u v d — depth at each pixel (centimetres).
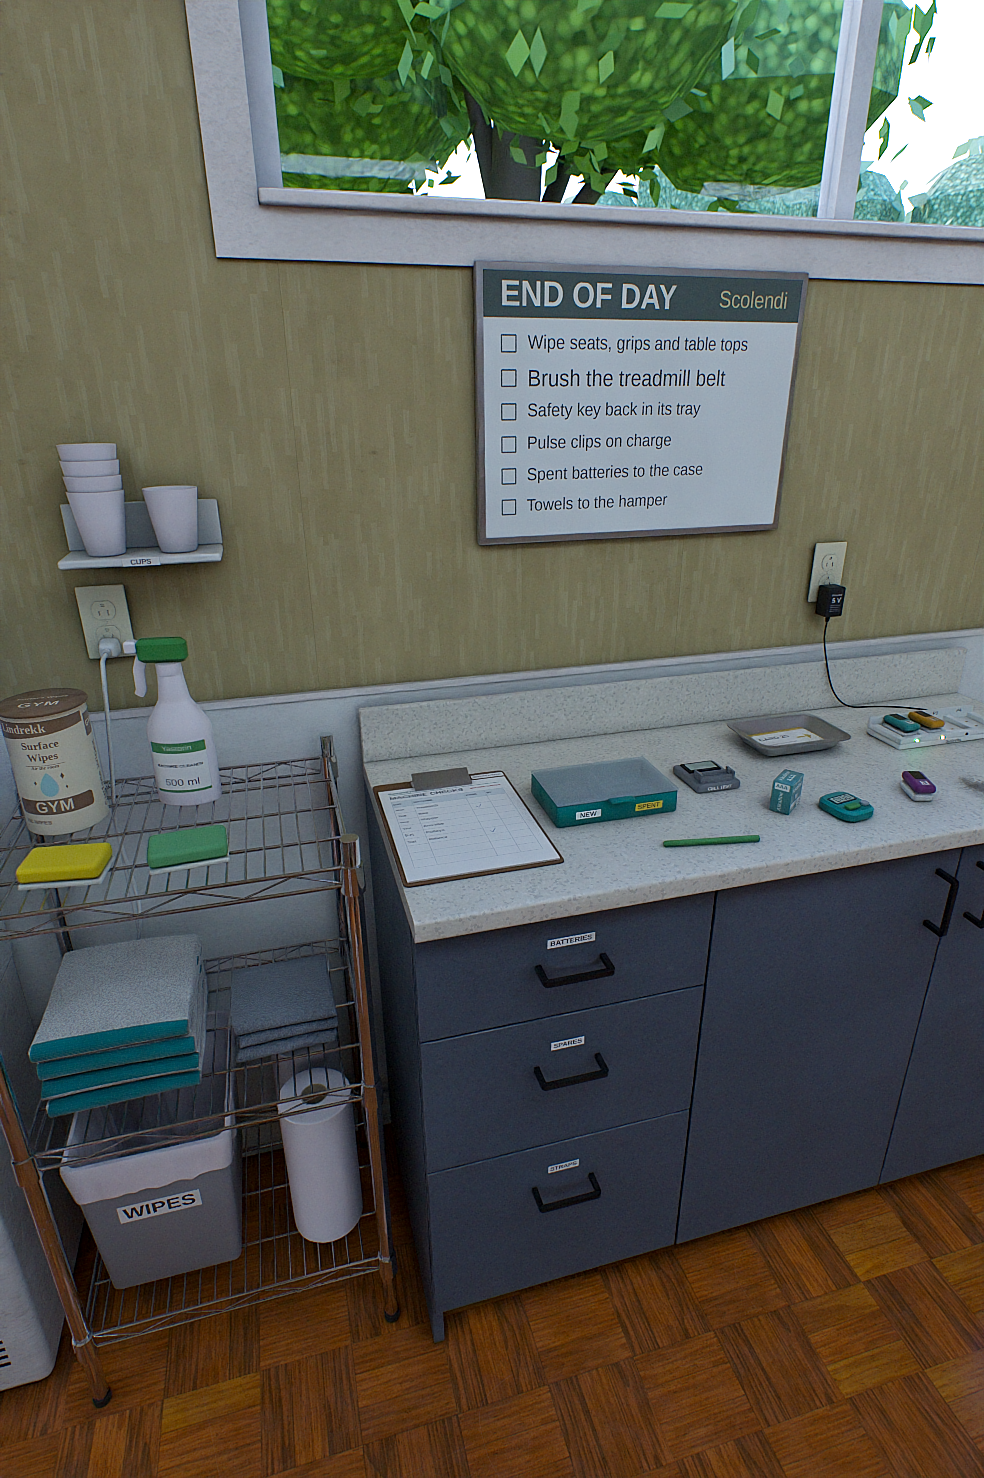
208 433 121.6
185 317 115.3
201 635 132.3
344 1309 144.0
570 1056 119.2
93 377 115.0
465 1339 139.2
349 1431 126.8
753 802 128.8
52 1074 112.2
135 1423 128.1
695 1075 128.7
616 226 125.6
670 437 139.8
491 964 108.7
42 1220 113.3
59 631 126.3
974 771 138.9
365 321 121.7
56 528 120.8
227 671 135.7
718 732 156.2
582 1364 135.4
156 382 117.3
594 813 122.0
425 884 107.3
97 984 122.0
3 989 130.3
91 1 100.3
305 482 127.9
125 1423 128.1
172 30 103.4
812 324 140.8
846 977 129.4
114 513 114.4
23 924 141.7
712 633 158.6
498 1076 116.8
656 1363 135.5
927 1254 152.4
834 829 120.5
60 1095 113.8
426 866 110.7
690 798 130.3
